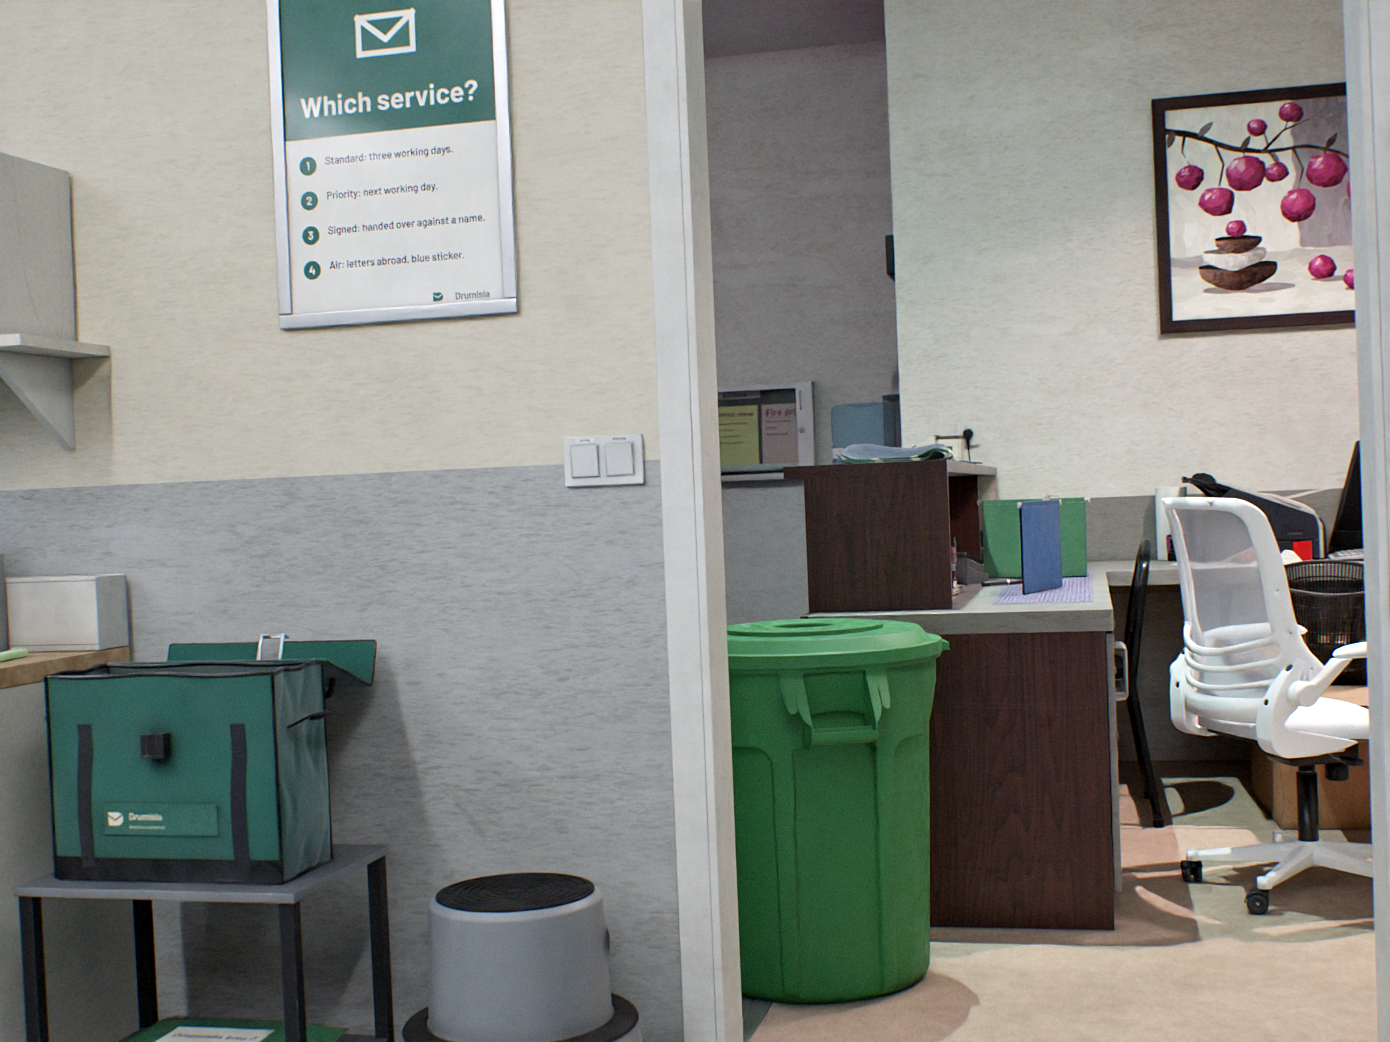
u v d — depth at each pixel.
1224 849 4.126
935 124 6.135
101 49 3.036
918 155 6.153
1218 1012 3.145
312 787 2.615
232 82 2.975
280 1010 3.002
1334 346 5.826
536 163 2.843
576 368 2.836
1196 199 5.908
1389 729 2.530
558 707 2.860
